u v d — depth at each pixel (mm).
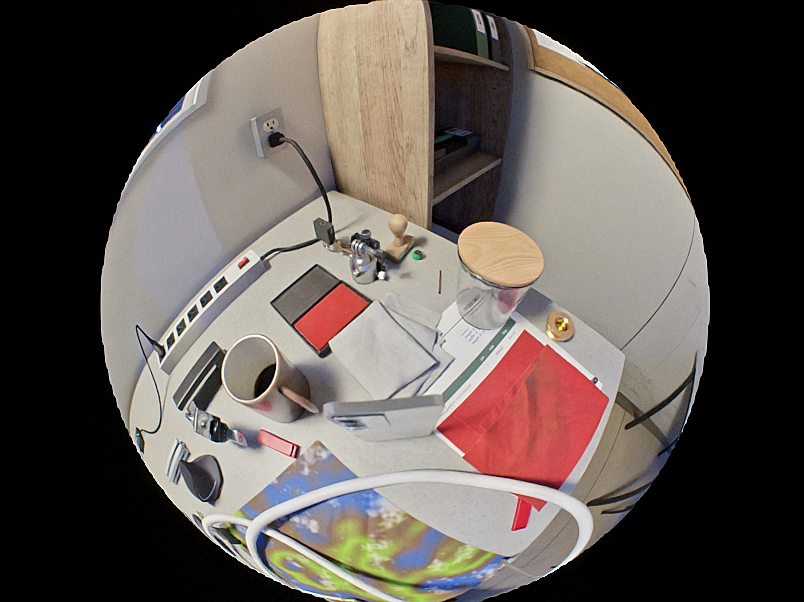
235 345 248
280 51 205
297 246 467
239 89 230
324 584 112
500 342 348
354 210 541
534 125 511
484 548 174
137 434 150
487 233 303
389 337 332
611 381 291
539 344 339
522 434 265
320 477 245
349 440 277
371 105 368
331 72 331
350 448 271
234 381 245
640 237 465
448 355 334
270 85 286
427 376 318
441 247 461
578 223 636
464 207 904
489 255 279
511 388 305
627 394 812
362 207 546
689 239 231
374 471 254
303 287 413
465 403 299
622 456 692
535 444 255
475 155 656
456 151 556
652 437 653
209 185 343
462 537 192
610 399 274
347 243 475
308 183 560
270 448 263
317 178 382
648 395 677
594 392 279
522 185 699
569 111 387
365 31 199
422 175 433
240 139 337
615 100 184
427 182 438
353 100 377
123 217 130
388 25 173
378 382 300
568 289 826
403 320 353
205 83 106
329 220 461
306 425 286
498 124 572
